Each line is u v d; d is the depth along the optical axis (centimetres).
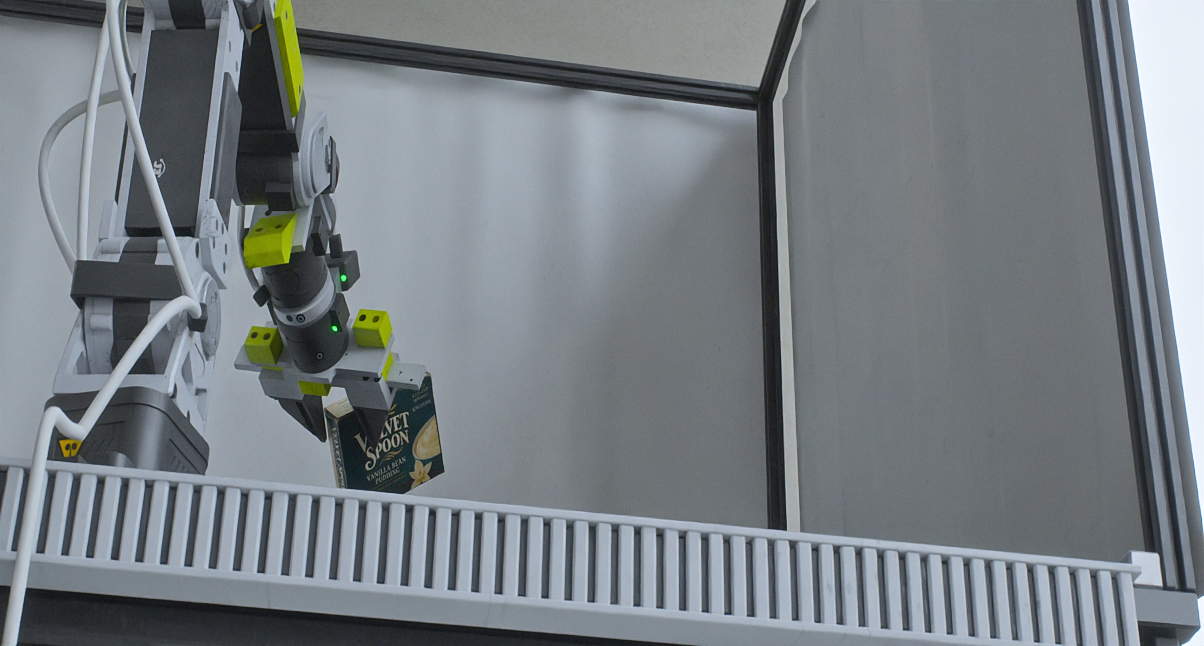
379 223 202.4
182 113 109.2
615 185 210.6
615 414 197.8
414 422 158.0
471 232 204.0
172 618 82.6
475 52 210.7
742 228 210.7
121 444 94.3
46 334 190.7
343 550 81.1
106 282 100.2
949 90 145.1
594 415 196.5
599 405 197.5
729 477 197.0
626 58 221.3
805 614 83.4
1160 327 97.3
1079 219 114.2
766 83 211.4
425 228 203.9
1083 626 85.6
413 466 159.1
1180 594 90.5
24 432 185.7
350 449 154.4
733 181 213.5
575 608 81.6
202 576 79.5
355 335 147.1
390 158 206.5
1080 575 86.6
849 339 173.3
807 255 196.1
